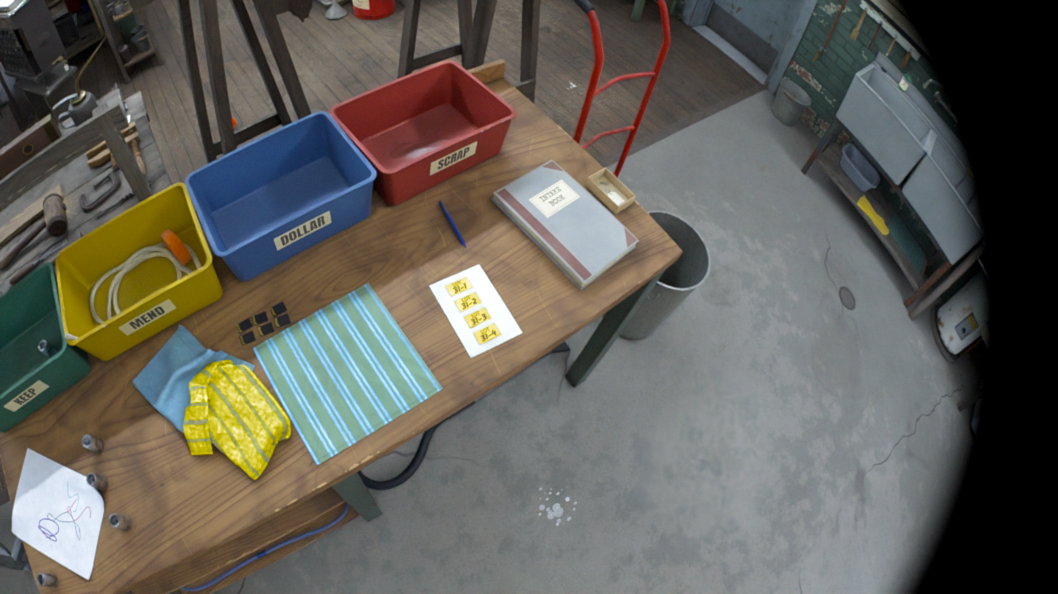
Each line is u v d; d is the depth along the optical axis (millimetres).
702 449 1768
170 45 3044
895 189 1873
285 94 2683
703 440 1785
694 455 1759
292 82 1424
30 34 1957
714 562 1552
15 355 1007
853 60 2091
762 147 2593
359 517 1680
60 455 905
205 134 1875
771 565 1515
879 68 1872
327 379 1004
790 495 1646
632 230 1179
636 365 1939
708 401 1860
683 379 1908
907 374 1866
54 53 2206
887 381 1856
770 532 1582
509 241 1158
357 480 1065
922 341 1958
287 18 3109
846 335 1989
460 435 1820
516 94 1405
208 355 981
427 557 1617
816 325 2017
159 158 1411
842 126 2061
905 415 1756
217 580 1381
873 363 1909
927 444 1659
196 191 1110
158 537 843
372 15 3021
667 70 2891
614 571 1571
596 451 1784
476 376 1010
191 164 2444
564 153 1293
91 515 849
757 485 1681
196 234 1165
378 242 1155
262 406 958
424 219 1185
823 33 2200
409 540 1645
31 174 903
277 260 1109
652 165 2450
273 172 1216
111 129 977
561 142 1313
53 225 1233
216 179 1129
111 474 896
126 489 884
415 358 1026
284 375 1007
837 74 2280
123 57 2701
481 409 1865
